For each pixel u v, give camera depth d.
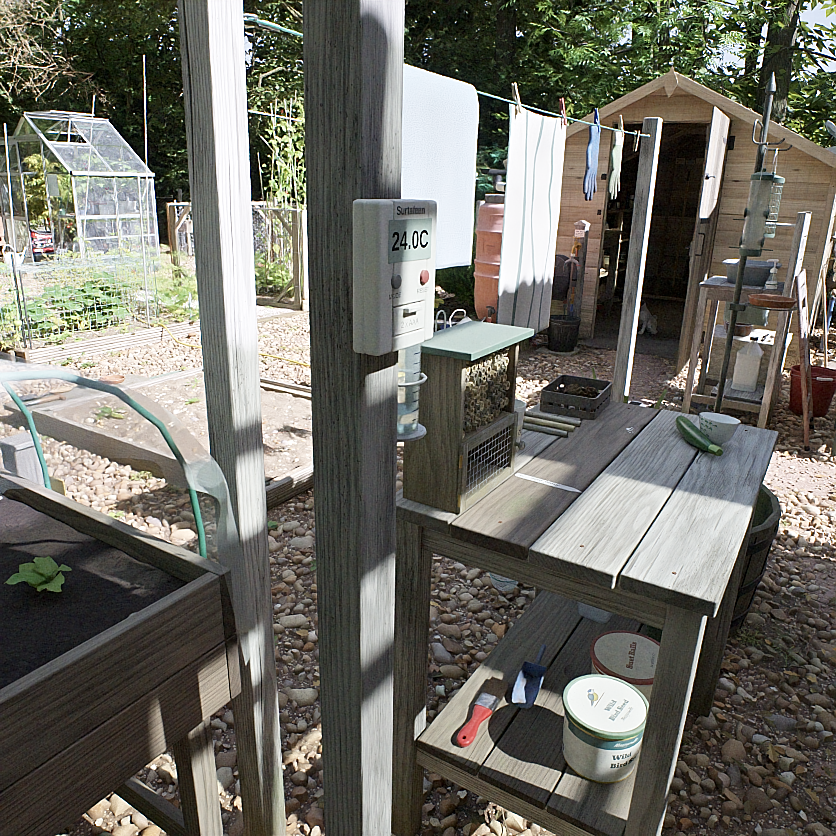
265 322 6.413
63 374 0.751
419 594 1.145
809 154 4.579
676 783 1.484
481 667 1.437
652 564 0.928
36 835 0.756
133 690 0.840
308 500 2.825
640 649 1.371
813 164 4.681
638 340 5.936
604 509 1.086
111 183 9.275
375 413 0.622
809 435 3.721
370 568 0.669
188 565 0.970
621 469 1.245
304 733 1.628
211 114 0.861
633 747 1.134
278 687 1.777
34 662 0.808
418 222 0.568
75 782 0.790
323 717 0.751
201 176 0.900
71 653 0.768
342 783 0.766
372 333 0.555
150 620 0.843
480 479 1.158
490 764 1.190
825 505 2.875
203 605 0.917
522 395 4.307
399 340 0.580
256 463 1.055
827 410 4.028
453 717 1.297
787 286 3.301
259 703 1.178
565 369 4.969
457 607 2.137
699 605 0.858
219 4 0.830
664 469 1.250
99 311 5.678
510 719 1.296
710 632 1.609
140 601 0.929
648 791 0.992
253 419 1.030
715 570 0.916
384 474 0.656
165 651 0.874
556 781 1.159
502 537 0.992
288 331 5.971
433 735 1.252
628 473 1.228
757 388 3.776
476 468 1.203
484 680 1.398
